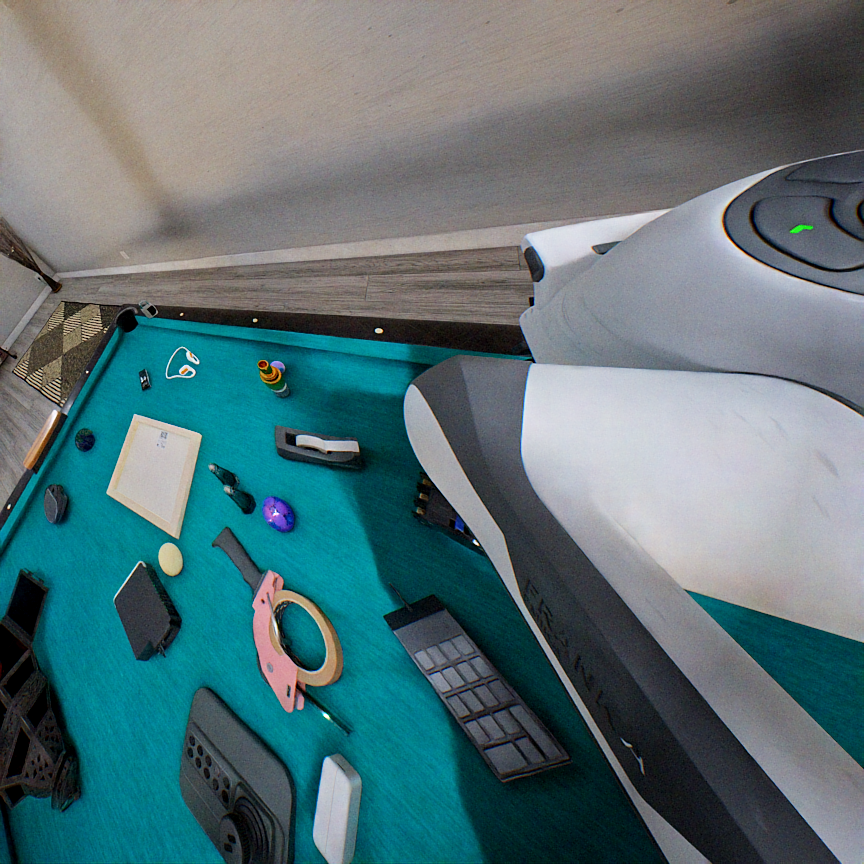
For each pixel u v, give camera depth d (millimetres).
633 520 117
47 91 1882
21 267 4219
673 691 77
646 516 116
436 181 1209
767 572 102
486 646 398
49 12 1484
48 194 2856
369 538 522
